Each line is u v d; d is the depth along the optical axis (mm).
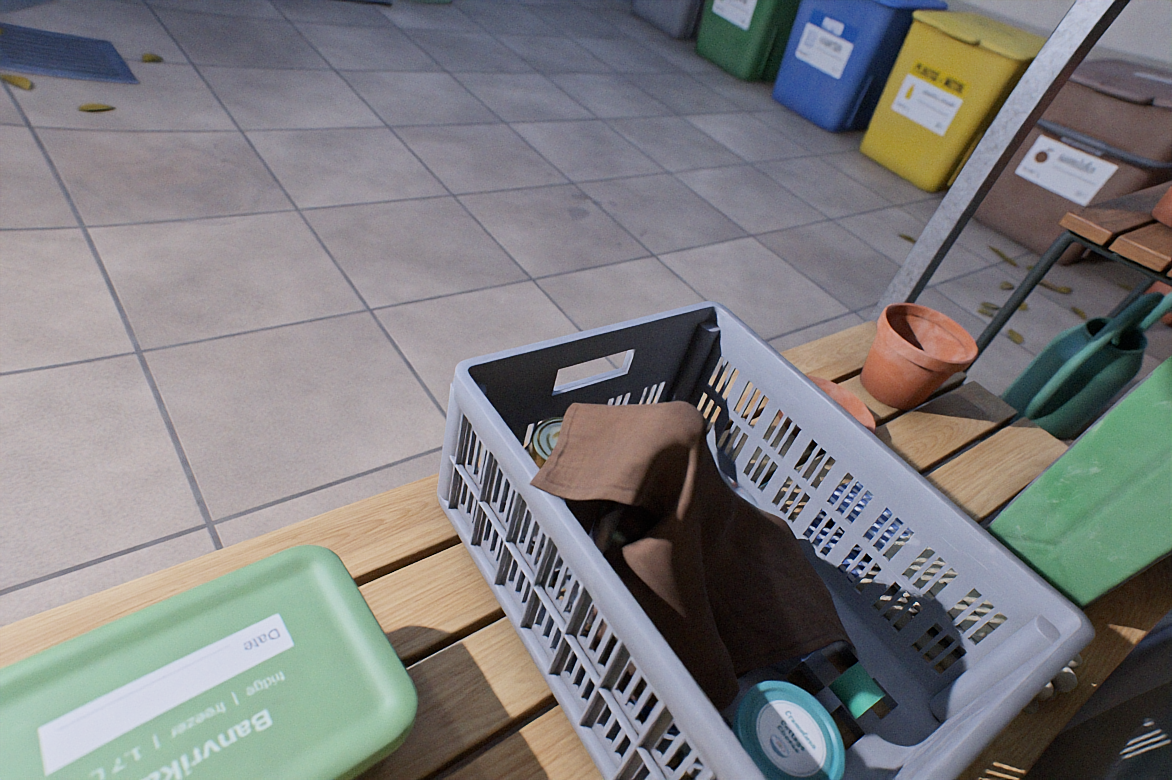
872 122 2326
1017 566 512
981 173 917
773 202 1911
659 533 444
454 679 527
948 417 938
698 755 396
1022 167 2016
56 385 916
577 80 2267
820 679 586
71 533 777
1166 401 610
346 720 414
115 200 1228
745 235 1722
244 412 951
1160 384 611
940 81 2117
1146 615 750
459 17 2448
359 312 1162
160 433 896
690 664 481
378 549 592
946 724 545
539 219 1540
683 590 460
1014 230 2080
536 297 1316
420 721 499
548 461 475
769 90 2691
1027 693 433
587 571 434
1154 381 613
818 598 612
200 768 382
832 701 574
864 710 534
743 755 362
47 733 384
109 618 506
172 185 1302
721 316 684
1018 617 521
